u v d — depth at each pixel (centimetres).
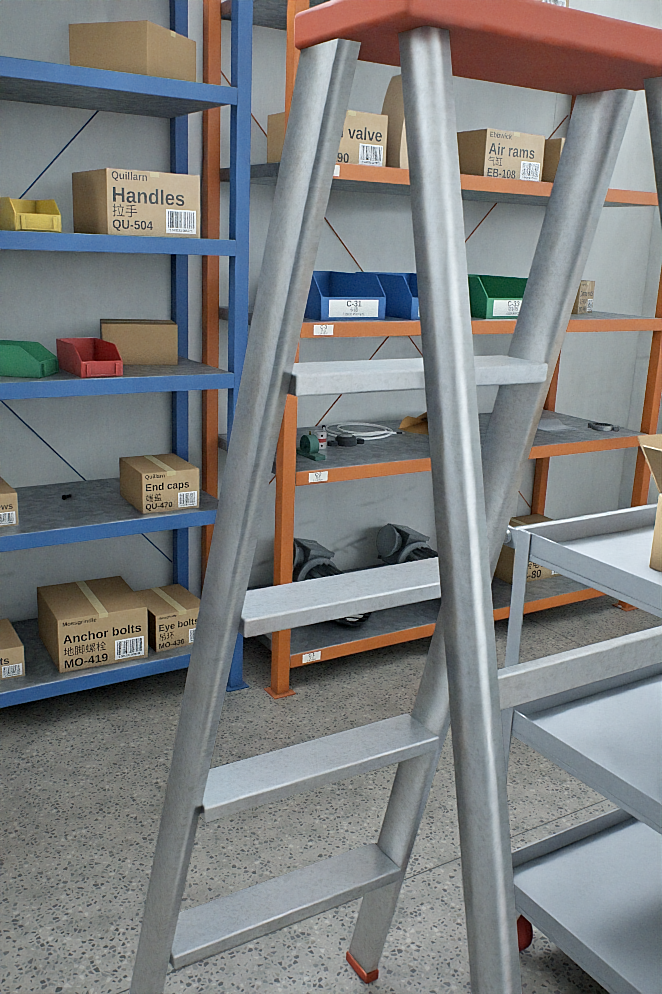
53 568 277.5
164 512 246.0
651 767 148.4
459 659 70.1
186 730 111.6
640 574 142.9
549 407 363.4
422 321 71.1
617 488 405.1
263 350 88.1
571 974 167.0
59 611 244.5
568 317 103.5
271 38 273.5
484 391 350.9
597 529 161.4
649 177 369.6
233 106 228.3
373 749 129.0
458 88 312.1
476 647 68.8
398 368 94.7
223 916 135.5
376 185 262.0
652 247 377.9
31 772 222.4
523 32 71.0
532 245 345.9
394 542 318.8
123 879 186.8
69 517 238.3
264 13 253.9
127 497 254.3
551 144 284.9
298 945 171.2
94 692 262.4
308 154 78.8
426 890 187.2
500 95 321.8
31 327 257.2
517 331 108.0
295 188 81.0
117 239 218.9
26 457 265.2
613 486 403.4
